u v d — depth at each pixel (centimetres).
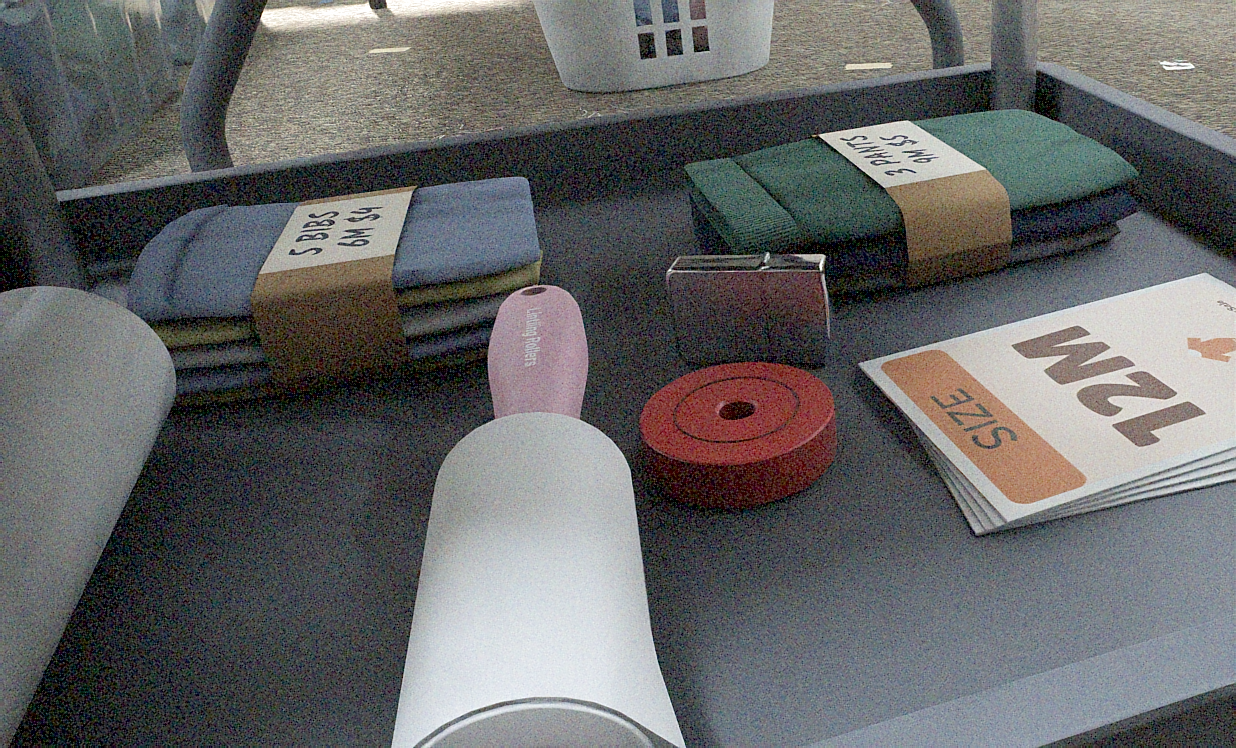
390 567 29.1
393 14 195.8
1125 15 158.1
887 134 48.9
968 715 18.7
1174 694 18.9
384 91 141.6
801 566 28.2
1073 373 35.4
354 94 141.0
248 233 41.3
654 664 21.0
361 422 36.2
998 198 42.3
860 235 41.0
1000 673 24.4
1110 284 42.5
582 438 25.9
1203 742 20.2
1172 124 48.9
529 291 36.8
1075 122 56.7
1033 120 50.0
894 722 18.7
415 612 21.7
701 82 136.1
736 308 37.0
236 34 72.2
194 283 36.8
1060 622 25.8
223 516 31.7
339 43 173.6
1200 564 27.3
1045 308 40.9
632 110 125.7
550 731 18.1
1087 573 27.3
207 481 33.4
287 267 37.8
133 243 50.1
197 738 24.0
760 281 36.4
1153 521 29.0
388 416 36.4
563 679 18.4
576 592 20.6
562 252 48.8
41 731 24.5
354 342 37.3
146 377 32.2
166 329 35.7
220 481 33.4
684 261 37.0
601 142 55.0
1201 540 28.2
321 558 29.6
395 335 37.6
